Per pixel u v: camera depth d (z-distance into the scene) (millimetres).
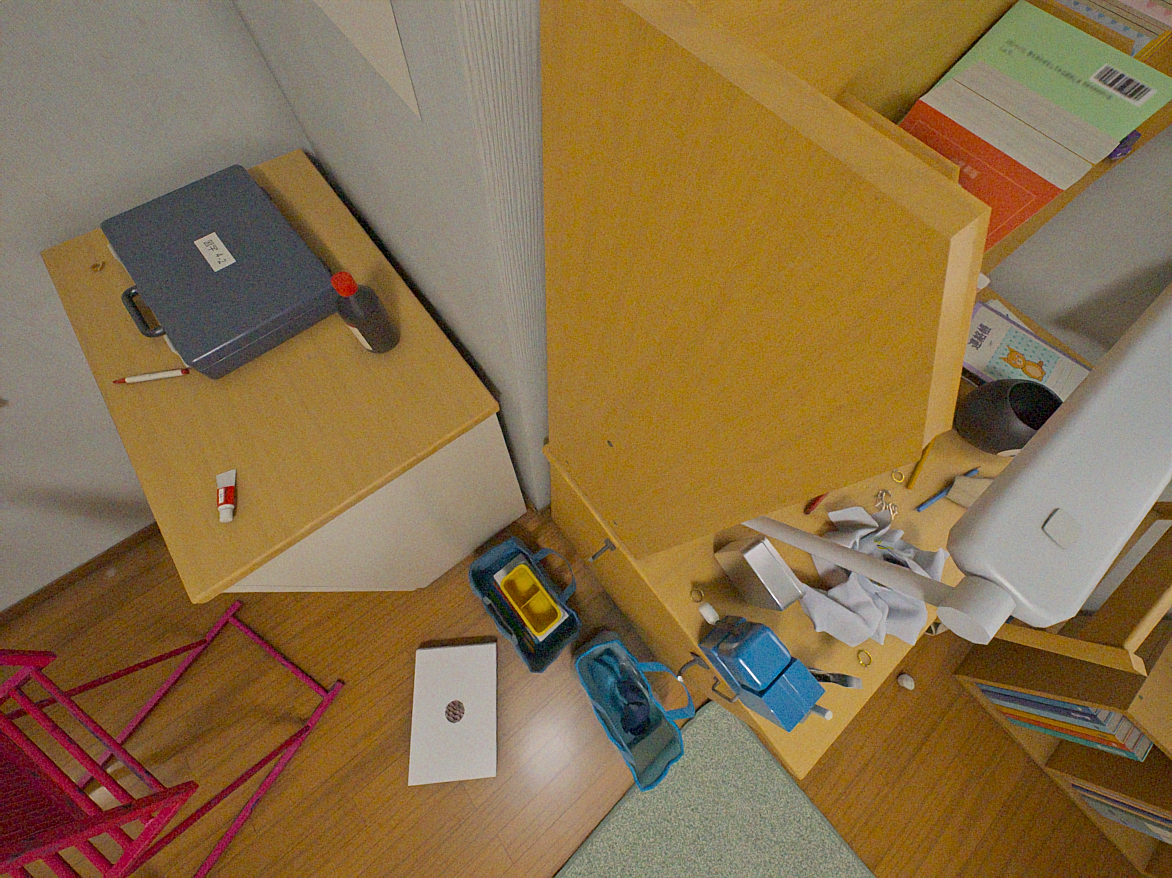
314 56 411
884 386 148
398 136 343
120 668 1189
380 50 271
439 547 1030
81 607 1240
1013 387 741
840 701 604
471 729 1133
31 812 540
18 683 791
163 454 540
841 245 132
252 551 502
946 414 154
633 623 1212
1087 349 853
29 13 506
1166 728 886
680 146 159
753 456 237
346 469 544
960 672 1266
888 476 736
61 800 574
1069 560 249
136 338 600
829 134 125
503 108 232
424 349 615
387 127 352
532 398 584
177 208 628
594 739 1179
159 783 751
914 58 419
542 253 352
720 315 194
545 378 559
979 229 117
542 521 1396
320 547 597
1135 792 1017
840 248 133
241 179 655
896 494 724
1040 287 857
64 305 615
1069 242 789
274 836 1071
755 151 137
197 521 512
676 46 138
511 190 280
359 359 604
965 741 1220
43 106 564
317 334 616
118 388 571
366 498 570
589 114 188
